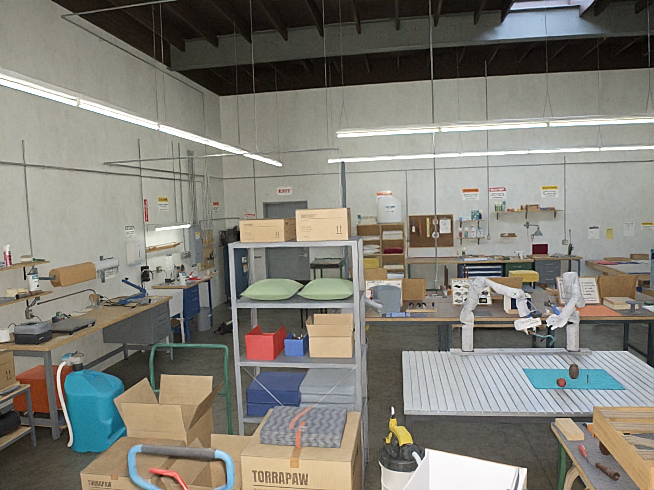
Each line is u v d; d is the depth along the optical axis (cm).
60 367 402.0
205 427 360.1
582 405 290.5
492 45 890.7
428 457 236.0
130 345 662.7
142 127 732.6
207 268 967.4
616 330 710.8
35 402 434.9
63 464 383.4
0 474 367.2
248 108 1046.8
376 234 1023.7
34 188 507.7
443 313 511.5
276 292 336.4
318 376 352.0
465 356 396.1
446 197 994.9
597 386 317.5
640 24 691.7
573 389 316.0
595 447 247.7
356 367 325.9
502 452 381.5
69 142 565.2
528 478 342.6
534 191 965.0
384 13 749.4
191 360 652.6
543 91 944.9
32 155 505.2
